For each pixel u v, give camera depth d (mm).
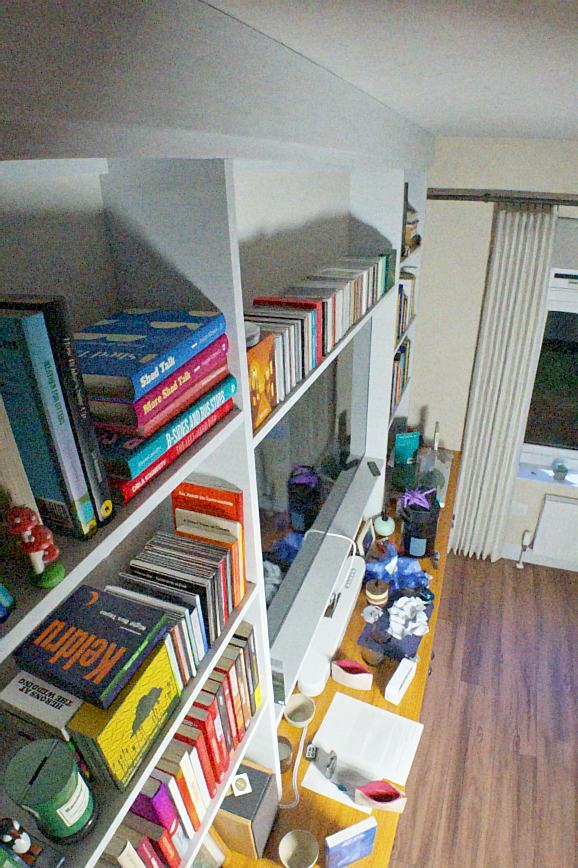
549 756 2039
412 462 2646
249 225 1064
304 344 962
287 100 657
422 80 870
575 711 2223
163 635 631
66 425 422
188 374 572
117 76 359
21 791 462
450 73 798
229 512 808
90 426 450
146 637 596
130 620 620
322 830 1224
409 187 2280
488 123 1555
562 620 2726
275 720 1148
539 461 3018
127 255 673
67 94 319
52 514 466
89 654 572
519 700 2302
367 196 1740
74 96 325
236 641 914
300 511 1355
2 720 594
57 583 417
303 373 990
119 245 670
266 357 802
